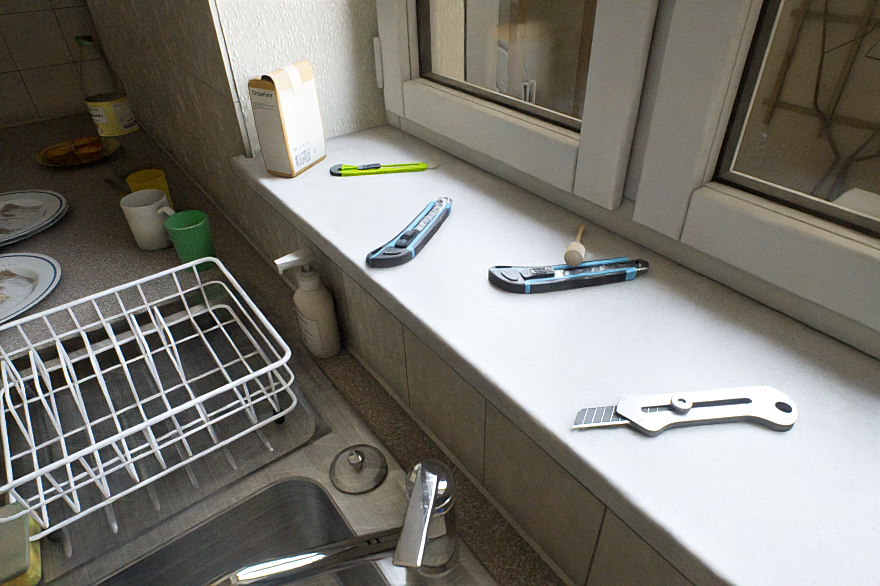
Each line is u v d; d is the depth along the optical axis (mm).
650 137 559
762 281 543
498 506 607
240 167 875
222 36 790
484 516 601
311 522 684
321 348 797
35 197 1213
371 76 958
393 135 968
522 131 705
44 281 956
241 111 854
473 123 778
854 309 464
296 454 670
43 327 886
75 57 1720
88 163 1418
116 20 1373
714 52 477
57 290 970
